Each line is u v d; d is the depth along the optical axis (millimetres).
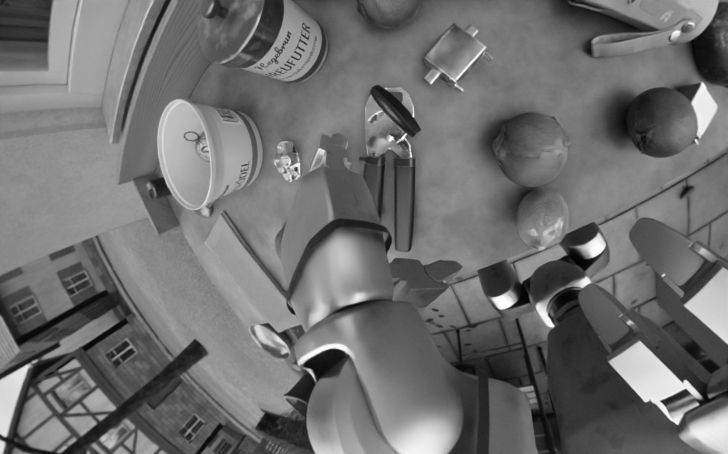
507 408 58
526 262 1039
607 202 188
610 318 84
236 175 283
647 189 161
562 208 167
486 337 1279
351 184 110
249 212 380
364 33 220
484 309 1216
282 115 292
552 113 185
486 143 222
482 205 247
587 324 228
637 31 111
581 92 165
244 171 296
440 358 69
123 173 373
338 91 256
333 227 83
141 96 255
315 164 143
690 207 572
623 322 76
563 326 262
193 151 320
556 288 335
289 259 117
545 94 181
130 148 331
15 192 201
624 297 861
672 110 90
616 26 121
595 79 153
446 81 209
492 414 56
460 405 56
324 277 82
